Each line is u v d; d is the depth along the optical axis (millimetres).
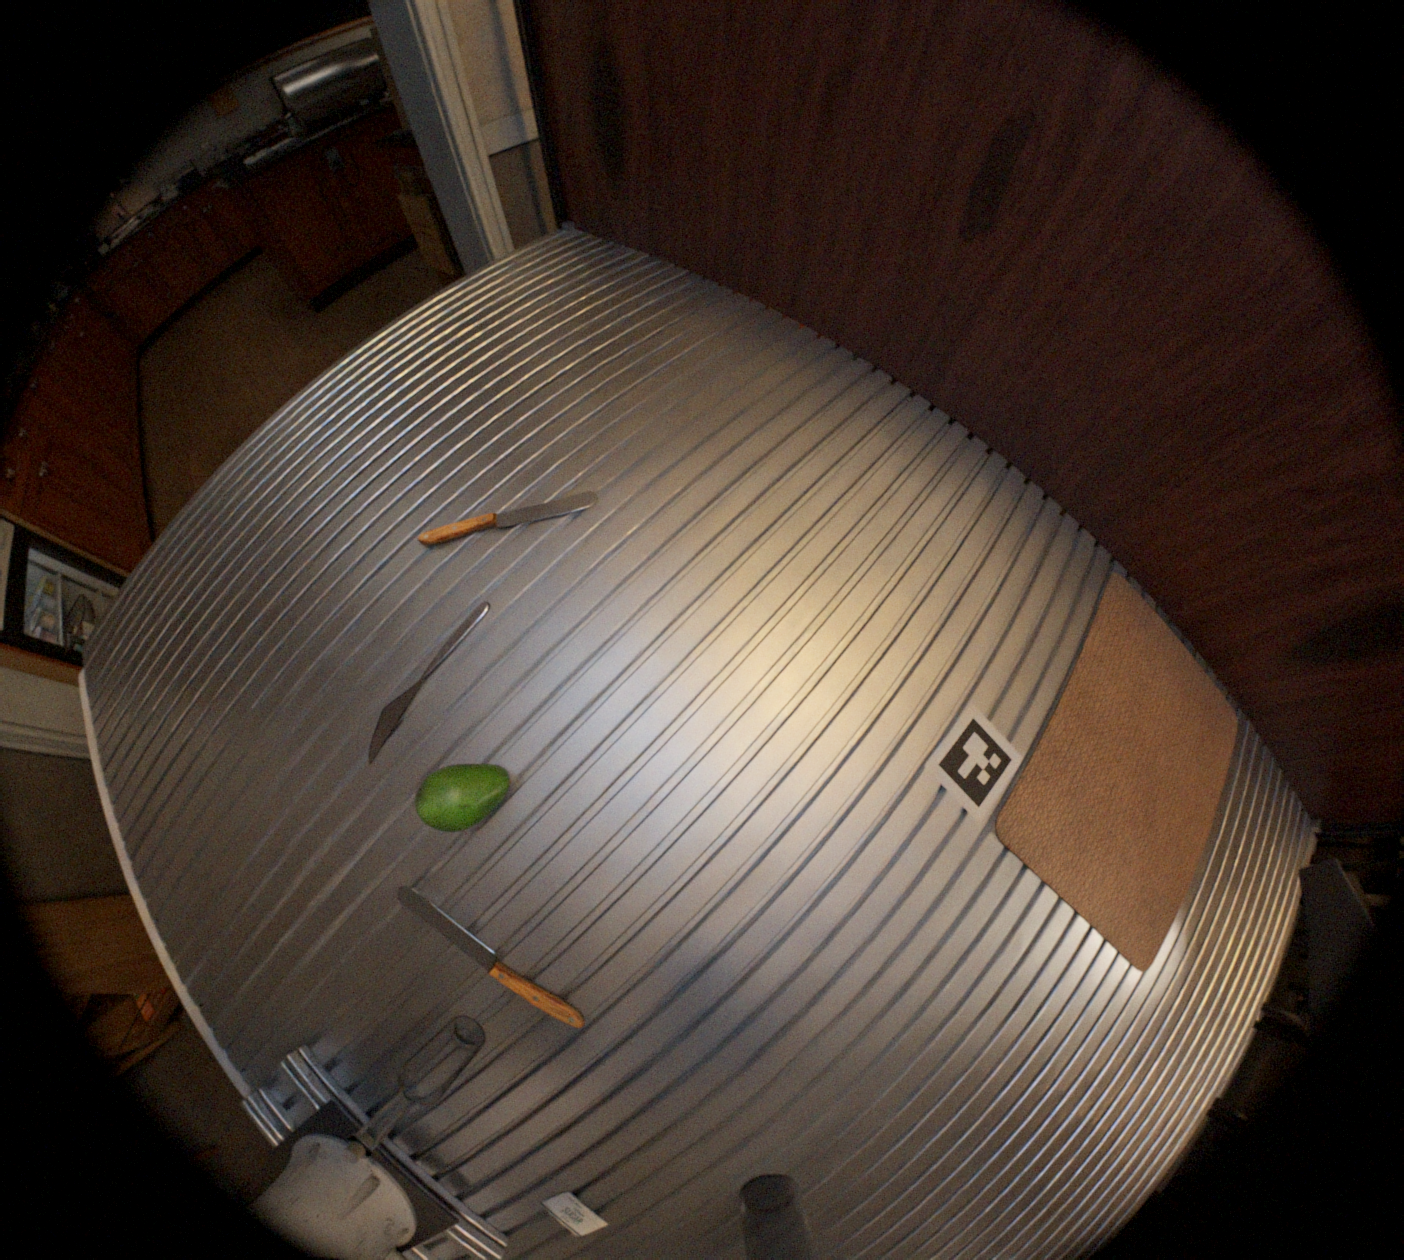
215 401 1542
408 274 1804
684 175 466
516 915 336
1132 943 313
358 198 1424
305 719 381
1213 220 149
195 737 364
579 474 478
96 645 392
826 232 430
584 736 389
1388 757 201
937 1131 264
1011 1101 266
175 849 318
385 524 456
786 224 453
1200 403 264
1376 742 215
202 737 365
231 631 416
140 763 344
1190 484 323
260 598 424
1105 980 304
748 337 572
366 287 1791
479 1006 304
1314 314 127
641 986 320
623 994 322
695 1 228
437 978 310
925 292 414
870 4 171
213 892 308
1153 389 297
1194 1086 231
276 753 367
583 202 613
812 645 420
